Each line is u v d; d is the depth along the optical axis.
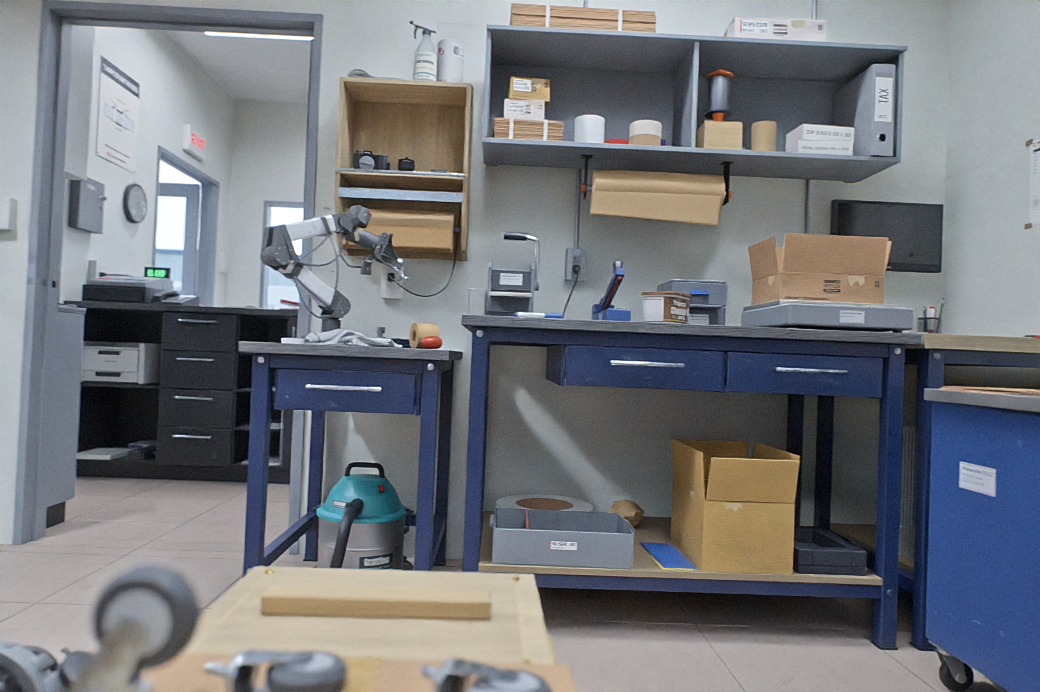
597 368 1.982
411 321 2.698
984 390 1.666
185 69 5.320
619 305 2.718
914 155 2.757
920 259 2.632
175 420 3.960
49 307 2.729
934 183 2.757
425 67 2.527
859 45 2.418
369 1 2.717
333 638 0.843
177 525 3.017
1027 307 2.301
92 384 3.982
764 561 1.991
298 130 6.316
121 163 4.478
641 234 2.725
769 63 2.573
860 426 2.732
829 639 2.044
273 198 6.299
